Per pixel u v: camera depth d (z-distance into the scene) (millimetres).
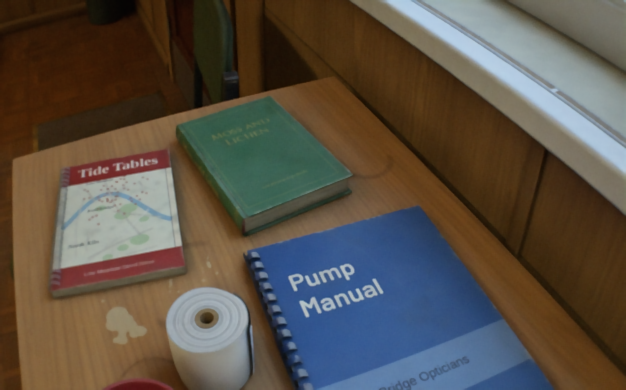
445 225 629
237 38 1460
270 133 722
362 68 879
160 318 517
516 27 652
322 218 635
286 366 468
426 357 476
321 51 1004
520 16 684
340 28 915
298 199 632
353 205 654
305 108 821
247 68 1436
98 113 2282
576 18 618
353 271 556
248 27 1354
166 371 472
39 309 516
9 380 1275
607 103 513
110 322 510
